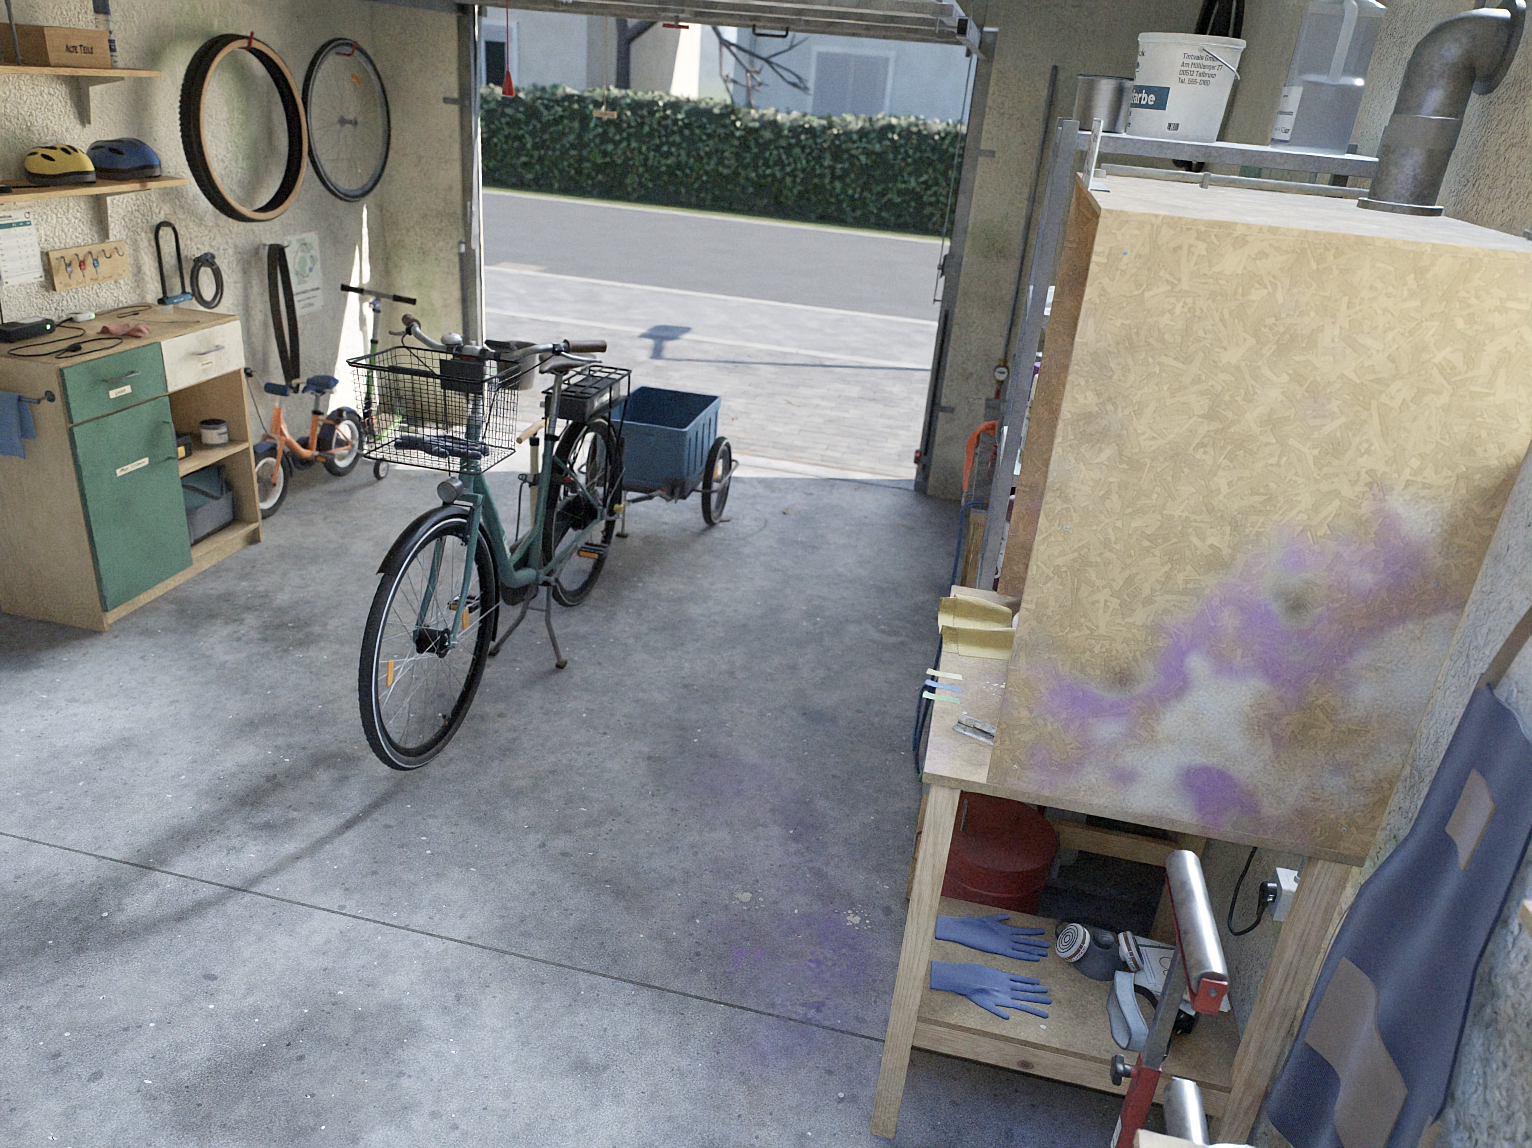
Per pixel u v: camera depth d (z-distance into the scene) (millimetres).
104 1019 2216
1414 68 1680
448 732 3125
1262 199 1776
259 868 2653
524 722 3328
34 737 3058
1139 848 2554
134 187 3590
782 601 4245
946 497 5481
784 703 3553
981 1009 2015
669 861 2799
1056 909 2753
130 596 3669
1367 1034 1452
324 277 5144
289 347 4891
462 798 2965
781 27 5010
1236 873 2296
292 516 4608
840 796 3114
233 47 4127
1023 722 1688
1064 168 2078
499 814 2916
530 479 3667
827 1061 2267
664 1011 2353
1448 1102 1323
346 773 3024
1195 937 1487
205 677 3412
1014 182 4844
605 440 4074
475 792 2994
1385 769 1589
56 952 2364
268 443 4473
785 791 3115
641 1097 2152
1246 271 1371
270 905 2543
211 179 4137
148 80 3922
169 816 2800
